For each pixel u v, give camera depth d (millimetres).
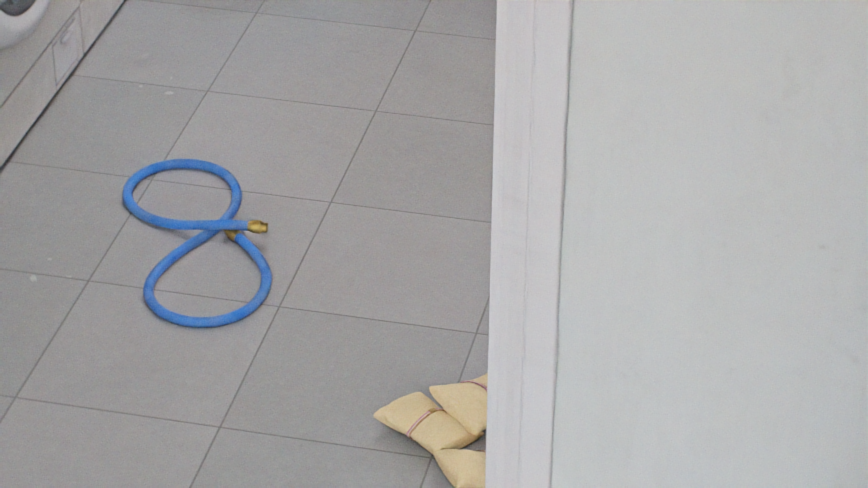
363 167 3794
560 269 2585
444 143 3862
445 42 4164
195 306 3452
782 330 2566
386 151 3838
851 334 2549
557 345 2646
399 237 3617
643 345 2619
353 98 3988
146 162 3802
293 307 3452
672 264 2551
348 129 3898
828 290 2524
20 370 3312
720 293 2558
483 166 3800
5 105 3739
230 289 3491
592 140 2487
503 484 2764
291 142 3860
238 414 3229
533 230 2549
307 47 4143
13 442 3172
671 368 2628
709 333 2590
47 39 3884
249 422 3214
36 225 3637
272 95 3995
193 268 3538
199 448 3164
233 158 3815
